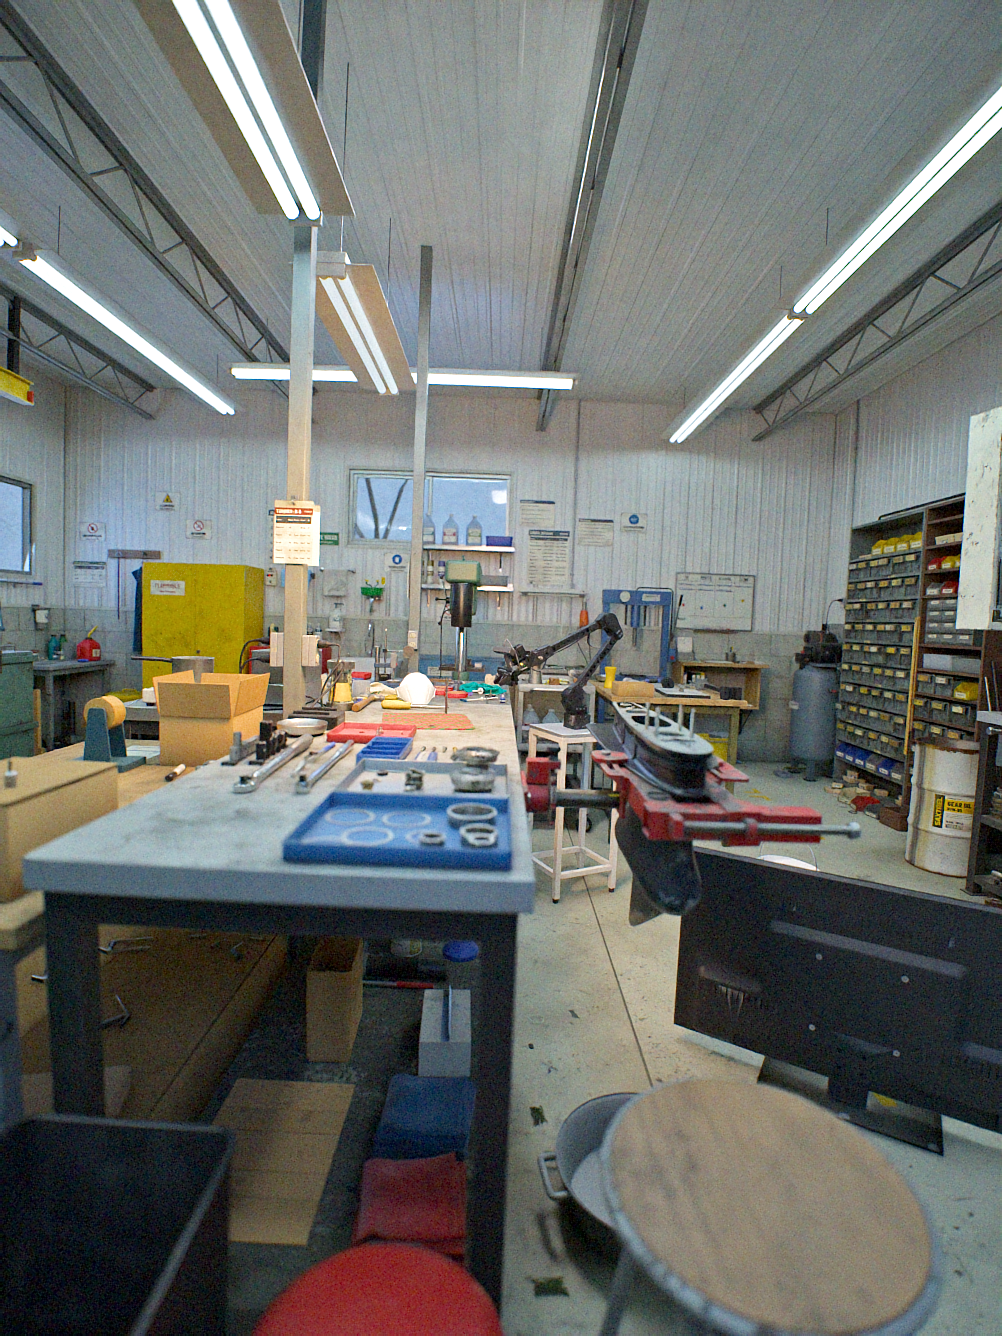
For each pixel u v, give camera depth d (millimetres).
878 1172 671
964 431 4193
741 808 1086
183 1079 1406
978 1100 1486
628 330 4430
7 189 3023
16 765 1128
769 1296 537
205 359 5181
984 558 2745
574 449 5918
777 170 2771
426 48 2224
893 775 4398
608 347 4722
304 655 2137
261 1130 1334
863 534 5062
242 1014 1752
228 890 855
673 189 2941
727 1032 1805
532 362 5058
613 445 5919
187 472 5924
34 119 2195
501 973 876
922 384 4641
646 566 5995
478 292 3987
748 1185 655
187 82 1425
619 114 2138
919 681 4155
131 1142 822
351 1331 689
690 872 1195
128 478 5925
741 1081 815
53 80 2310
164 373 4521
